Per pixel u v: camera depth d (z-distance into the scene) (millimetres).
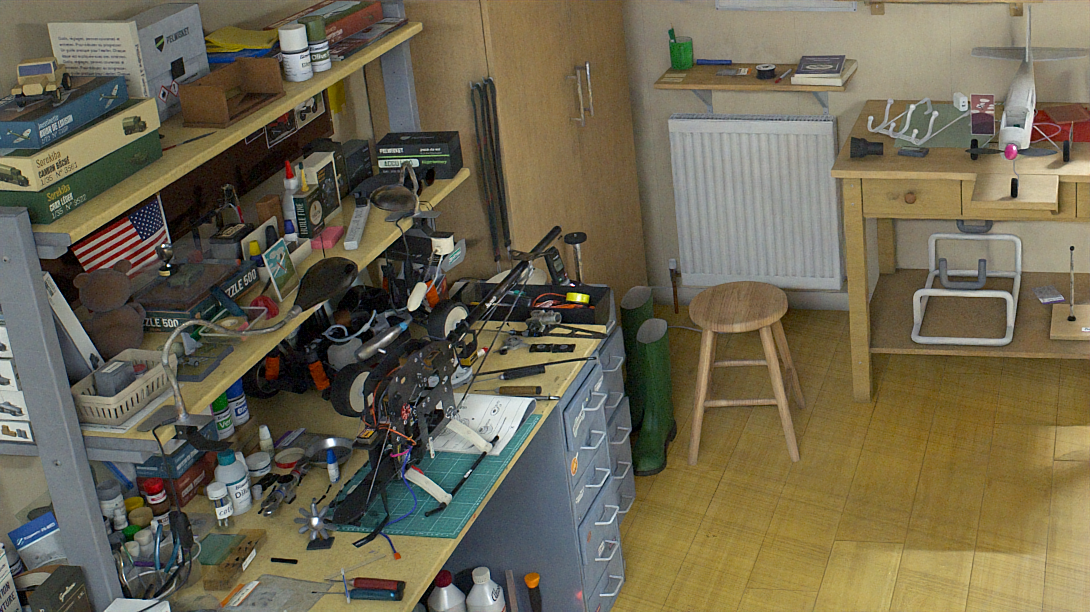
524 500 3308
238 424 2989
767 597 3649
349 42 3062
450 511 2727
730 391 4650
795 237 5011
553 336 3421
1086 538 3879
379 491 2639
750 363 4449
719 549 3843
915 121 4711
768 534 3908
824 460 4259
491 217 3797
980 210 4336
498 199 3757
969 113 4640
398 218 3076
